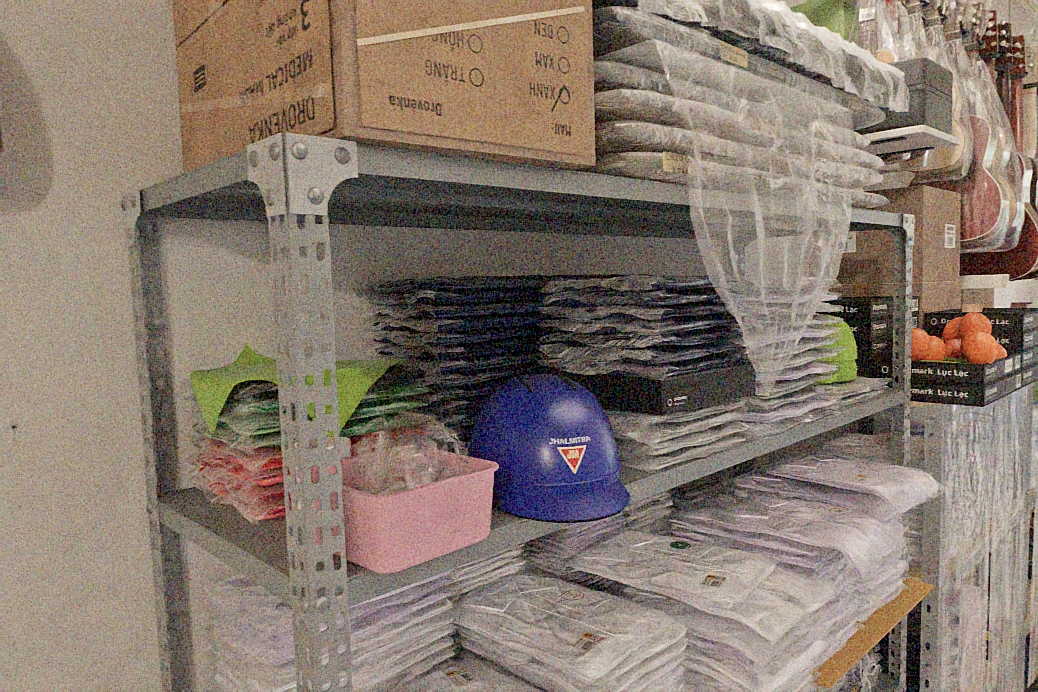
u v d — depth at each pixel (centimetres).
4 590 93.8
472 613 118.4
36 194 94.6
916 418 184.1
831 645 140.9
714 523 148.3
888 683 185.3
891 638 188.3
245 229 113.9
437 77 73.5
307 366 67.9
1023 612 250.7
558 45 84.1
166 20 104.7
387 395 102.5
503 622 114.8
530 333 126.1
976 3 247.7
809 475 162.1
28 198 94.0
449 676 106.1
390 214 130.4
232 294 112.9
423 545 74.7
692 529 152.5
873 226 183.2
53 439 97.0
